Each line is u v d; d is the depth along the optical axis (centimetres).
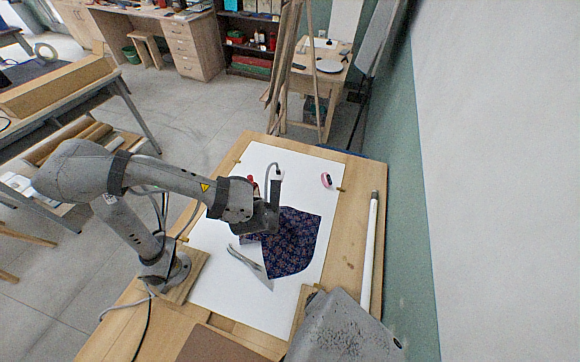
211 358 53.5
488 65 45.2
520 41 37.8
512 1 43.2
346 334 17.0
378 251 72.8
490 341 28.1
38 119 122.0
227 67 321.0
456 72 58.9
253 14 256.8
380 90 203.7
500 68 41.2
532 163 29.2
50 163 26.2
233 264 68.4
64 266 146.0
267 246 70.3
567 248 22.6
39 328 124.3
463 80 53.9
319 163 97.8
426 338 40.5
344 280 66.5
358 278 67.1
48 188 26.5
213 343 55.4
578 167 23.6
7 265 145.0
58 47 365.1
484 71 46.1
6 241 155.1
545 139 28.3
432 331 39.4
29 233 159.5
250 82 314.1
